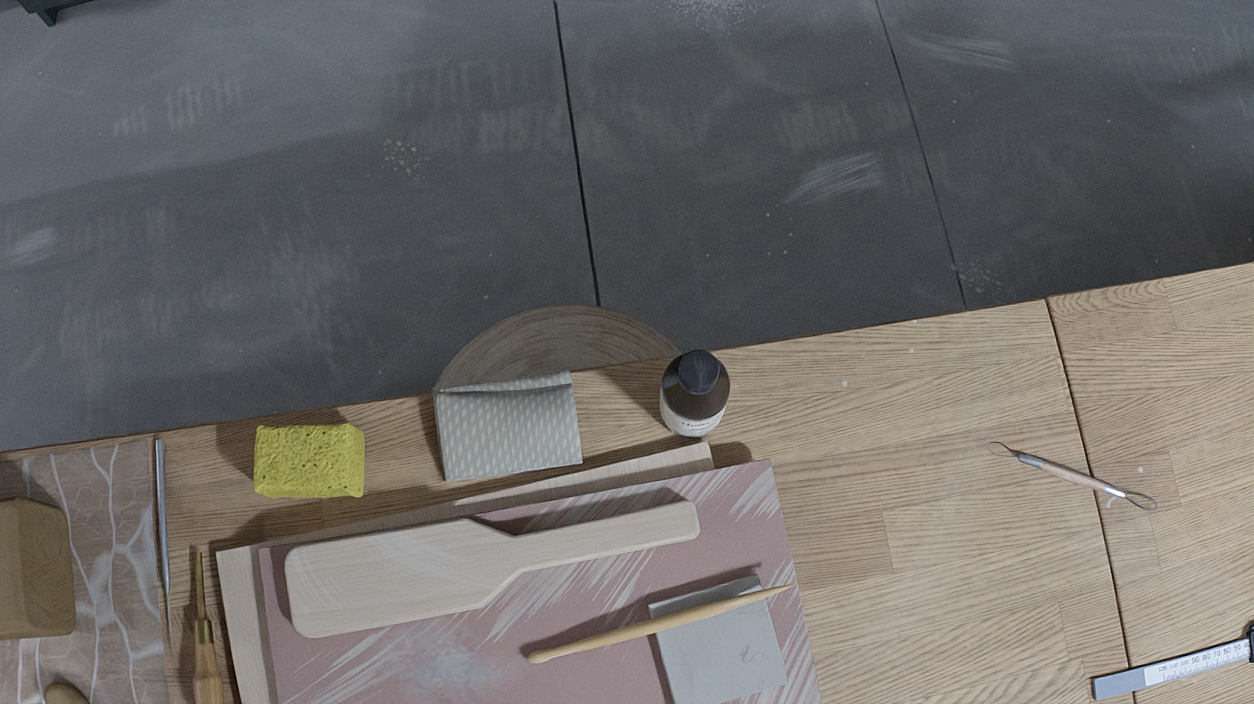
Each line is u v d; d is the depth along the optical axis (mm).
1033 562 632
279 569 618
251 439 666
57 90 1693
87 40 1728
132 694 608
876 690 609
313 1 1735
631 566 618
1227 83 1668
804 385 675
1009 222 1577
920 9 1712
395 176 1615
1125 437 658
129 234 1591
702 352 565
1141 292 693
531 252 1569
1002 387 672
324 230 1586
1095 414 664
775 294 1541
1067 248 1562
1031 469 653
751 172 1609
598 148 1626
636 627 592
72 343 1529
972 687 607
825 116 1641
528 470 653
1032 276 1546
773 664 589
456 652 601
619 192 1600
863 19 1705
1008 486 650
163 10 1742
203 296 1553
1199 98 1656
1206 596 619
